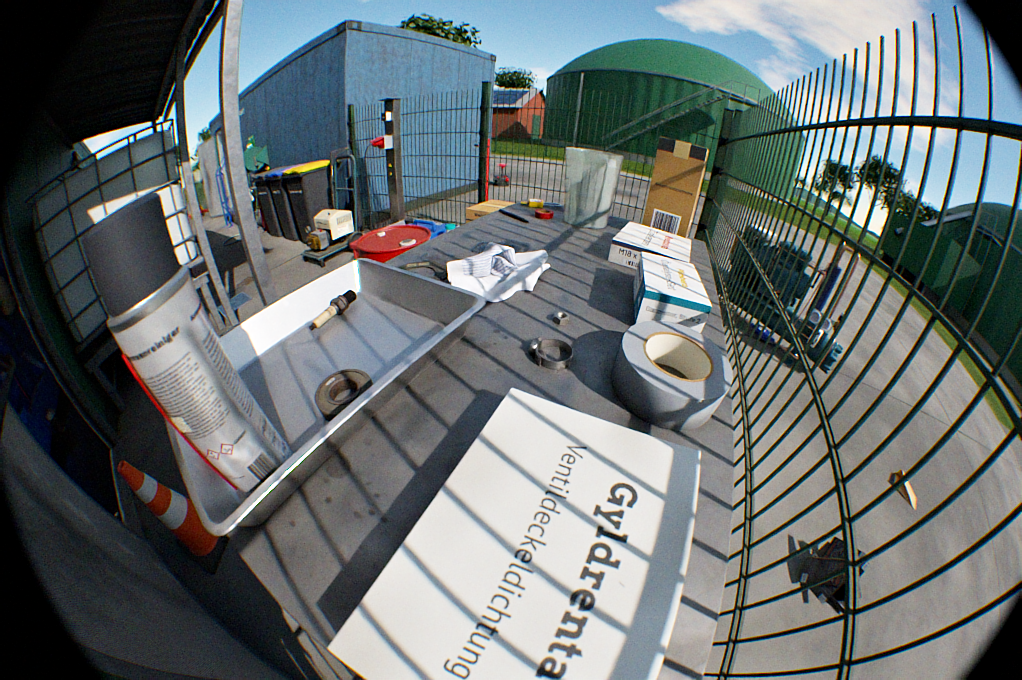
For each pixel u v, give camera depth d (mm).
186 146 824
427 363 319
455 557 157
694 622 141
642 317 410
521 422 246
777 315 1833
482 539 169
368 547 176
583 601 140
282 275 2279
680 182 637
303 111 2468
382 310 410
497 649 114
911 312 3789
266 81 2354
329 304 401
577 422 250
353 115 2363
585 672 103
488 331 392
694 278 435
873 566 590
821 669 78
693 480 207
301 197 2442
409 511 205
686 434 281
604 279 537
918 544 535
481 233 683
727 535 195
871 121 186
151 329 79
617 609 135
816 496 975
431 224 1797
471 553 160
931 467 885
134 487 343
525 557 161
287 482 179
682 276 435
